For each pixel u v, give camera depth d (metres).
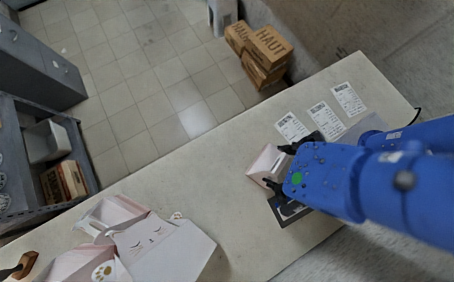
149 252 0.238
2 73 0.921
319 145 0.202
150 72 1.487
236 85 1.455
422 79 0.632
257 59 1.205
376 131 0.409
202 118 1.372
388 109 0.447
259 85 1.340
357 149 0.155
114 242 0.257
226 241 0.361
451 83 0.566
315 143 0.211
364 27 0.720
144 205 0.379
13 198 0.722
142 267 0.214
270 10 1.182
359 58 0.491
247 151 0.414
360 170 0.140
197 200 0.383
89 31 1.614
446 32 0.519
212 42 1.578
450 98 0.587
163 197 0.384
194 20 1.651
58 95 1.237
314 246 0.360
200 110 1.391
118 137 1.326
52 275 0.271
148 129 1.345
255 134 0.426
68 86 1.222
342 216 0.146
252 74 1.365
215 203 0.382
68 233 0.362
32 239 0.358
